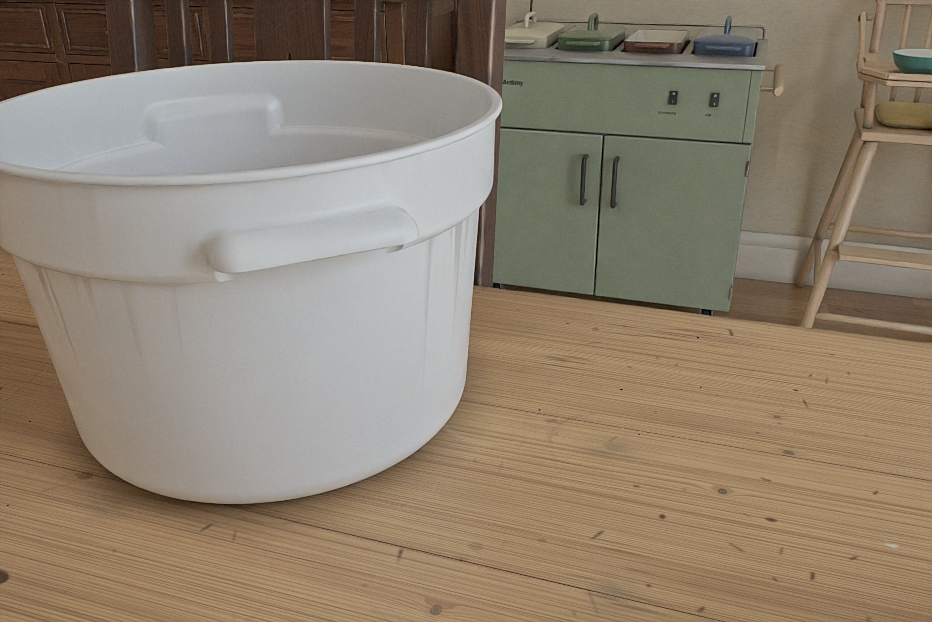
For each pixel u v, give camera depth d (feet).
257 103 2.095
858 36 7.464
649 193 6.987
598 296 8.312
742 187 6.717
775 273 8.545
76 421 1.640
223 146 2.099
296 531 1.514
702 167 6.755
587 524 1.520
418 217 1.385
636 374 2.003
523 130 7.122
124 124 1.966
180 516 1.556
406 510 1.562
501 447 1.740
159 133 2.012
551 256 7.524
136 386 1.423
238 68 2.066
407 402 1.587
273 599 1.365
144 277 1.271
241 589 1.386
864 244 8.170
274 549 1.472
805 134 7.951
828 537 1.480
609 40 6.992
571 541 1.480
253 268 1.204
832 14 7.459
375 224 1.273
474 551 1.460
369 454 1.575
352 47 7.387
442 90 1.922
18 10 8.373
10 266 2.674
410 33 2.438
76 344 1.438
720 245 6.975
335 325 1.401
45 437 1.797
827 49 7.589
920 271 8.073
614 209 7.146
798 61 7.708
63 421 1.853
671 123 6.702
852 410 1.848
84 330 1.403
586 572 1.410
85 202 1.227
